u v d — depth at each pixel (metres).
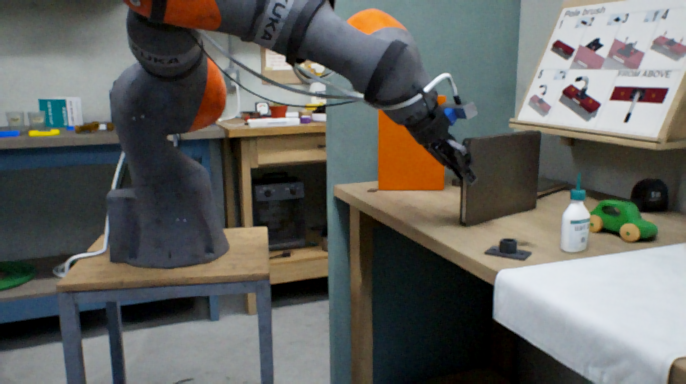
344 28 0.966
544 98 1.473
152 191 1.305
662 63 1.199
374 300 1.745
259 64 3.231
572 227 1.009
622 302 0.810
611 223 1.114
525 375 1.854
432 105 1.071
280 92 3.301
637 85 1.235
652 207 1.282
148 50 1.099
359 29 1.022
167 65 1.136
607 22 1.371
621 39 1.316
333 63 0.983
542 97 1.481
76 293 1.224
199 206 1.343
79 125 2.666
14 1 2.777
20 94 2.857
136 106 1.261
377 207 1.357
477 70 1.721
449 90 1.701
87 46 2.919
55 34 2.861
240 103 3.234
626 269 0.936
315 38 0.971
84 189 3.037
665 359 0.660
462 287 1.848
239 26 0.976
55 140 2.397
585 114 1.336
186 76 1.186
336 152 1.614
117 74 2.990
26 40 2.823
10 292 2.545
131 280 1.234
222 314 2.909
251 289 1.273
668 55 1.193
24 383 2.306
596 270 0.933
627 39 1.301
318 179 3.479
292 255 2.985
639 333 0.714
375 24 1.014
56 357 2.506
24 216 2.963
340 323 1.719
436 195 1.470
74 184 3.016
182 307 2.999
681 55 1.166
